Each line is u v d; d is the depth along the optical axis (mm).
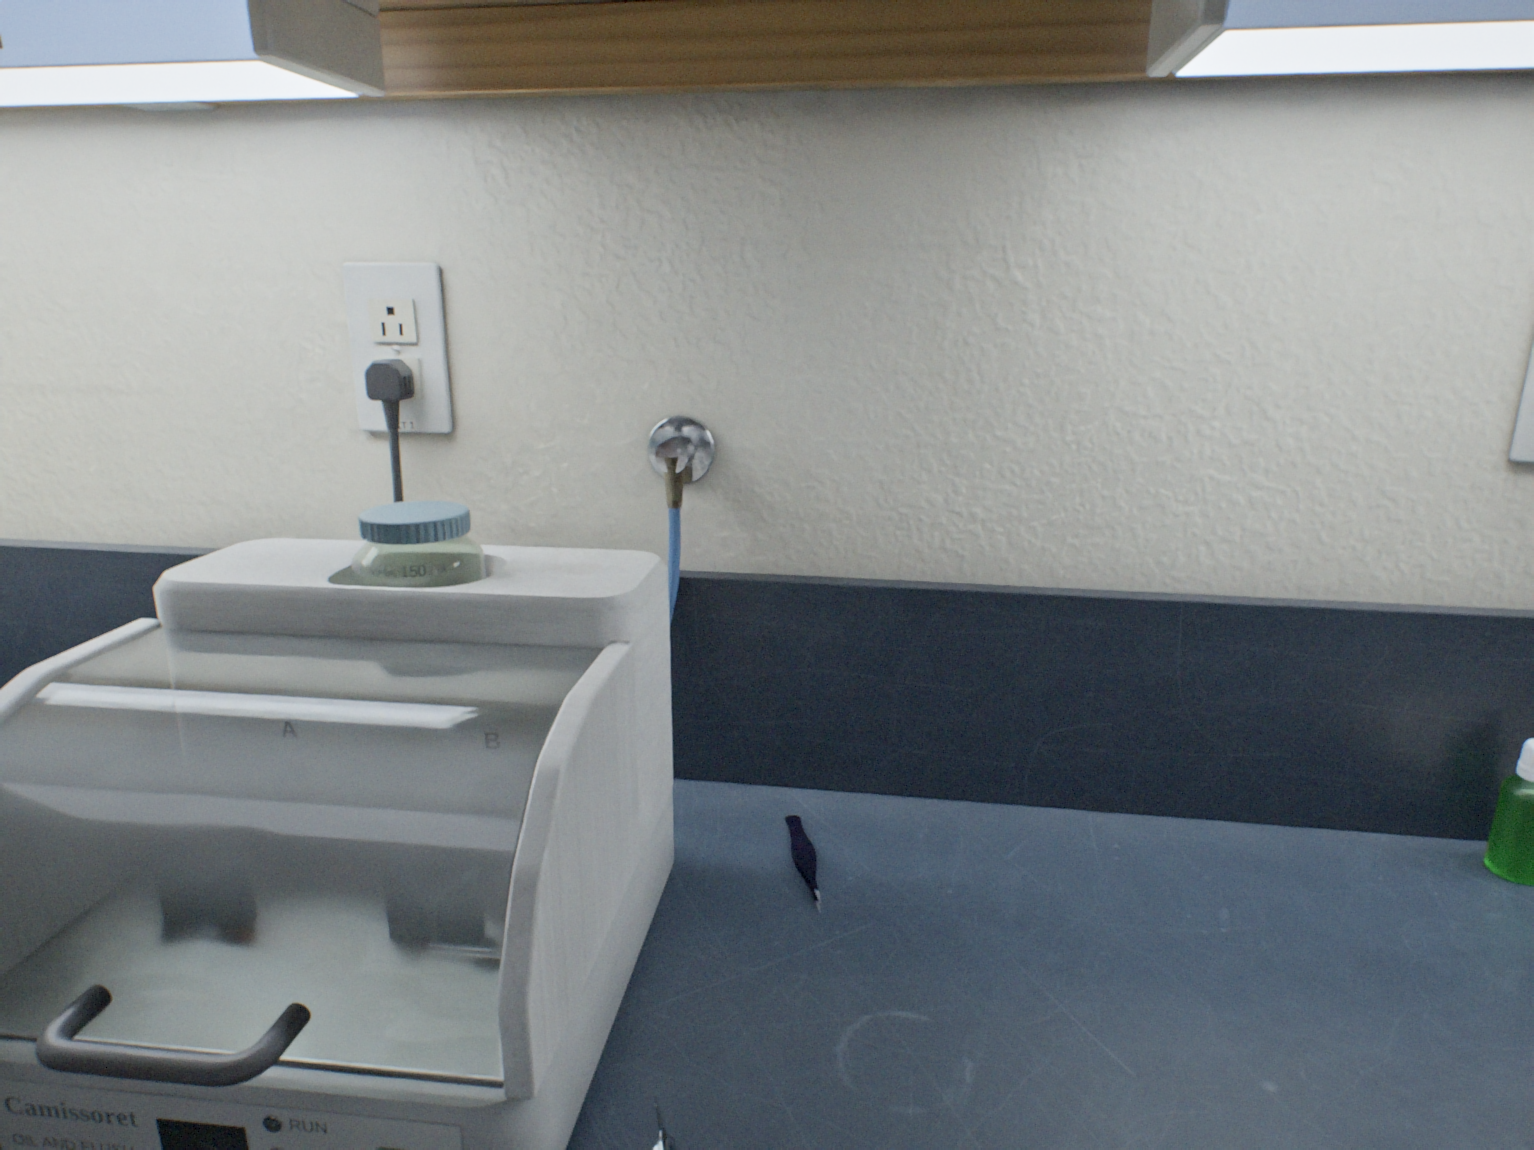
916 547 680
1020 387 641
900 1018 494
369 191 670
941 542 676
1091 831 666
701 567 707
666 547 707
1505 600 631
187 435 741
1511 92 557
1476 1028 489
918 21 575
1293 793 666
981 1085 453
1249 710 656
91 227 707
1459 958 541
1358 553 637
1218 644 647
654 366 673
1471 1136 426
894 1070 461
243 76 544
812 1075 458
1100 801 689
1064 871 620
